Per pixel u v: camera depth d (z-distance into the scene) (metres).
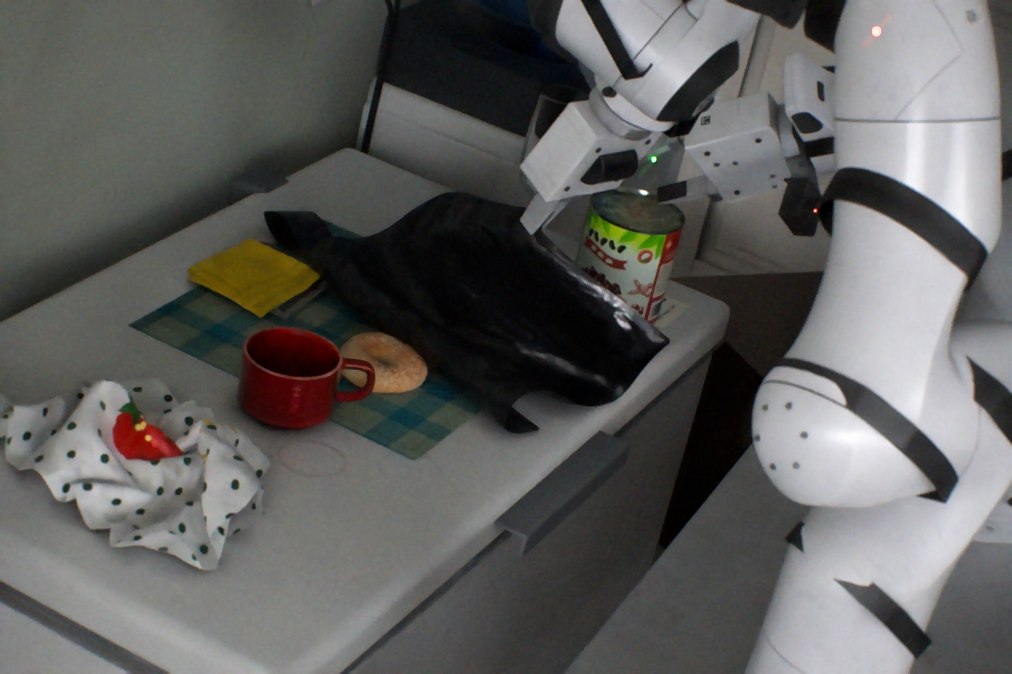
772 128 2.055
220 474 1.748
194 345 2.053
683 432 2.415
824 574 1.449
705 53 1.794
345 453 1.942
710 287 3.129
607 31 1.779
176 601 1.694
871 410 1.336
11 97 2.051
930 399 1.357
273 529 1.812
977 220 1.365
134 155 2.301
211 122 2.423
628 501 2.320
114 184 2.288
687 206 3.924
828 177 3.780
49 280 2.245
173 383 1.986
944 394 1.366
